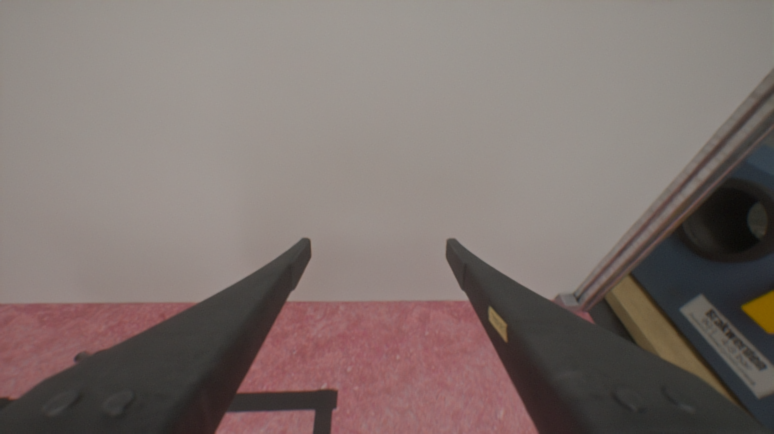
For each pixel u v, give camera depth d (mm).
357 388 456
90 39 259
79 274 479
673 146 360
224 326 72
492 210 421
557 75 297
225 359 65
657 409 50
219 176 362
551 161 368
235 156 344
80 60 270
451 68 288
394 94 303
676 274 569
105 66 274
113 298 529
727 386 506
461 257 120
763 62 297
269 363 476
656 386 55
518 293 89
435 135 336
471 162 364
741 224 547
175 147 333
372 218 421
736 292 478
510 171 375
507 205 415
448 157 357
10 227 404
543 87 304
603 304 681
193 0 243
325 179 372
